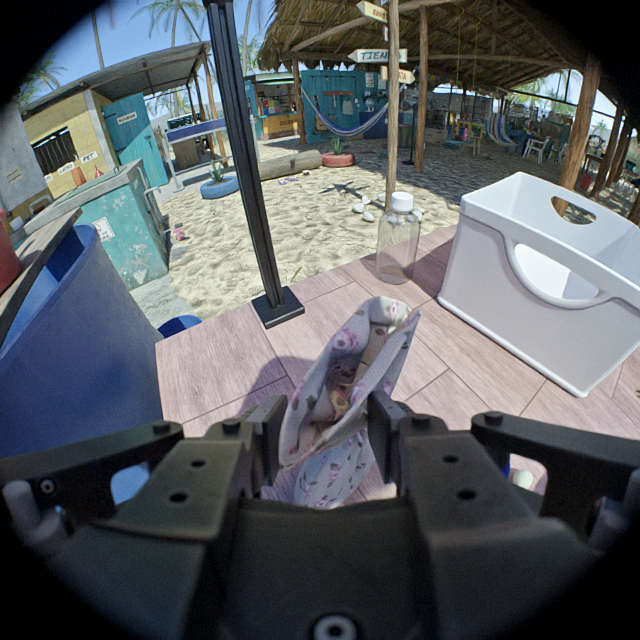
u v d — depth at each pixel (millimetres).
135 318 376
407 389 261
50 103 2186
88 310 249
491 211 219
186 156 5589
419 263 424
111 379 273
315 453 76
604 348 169
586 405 205
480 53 4956
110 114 3129
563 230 352
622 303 140
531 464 179
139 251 1613
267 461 67
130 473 283
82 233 381
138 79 3471
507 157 5267
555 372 229
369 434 97
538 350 240
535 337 237
